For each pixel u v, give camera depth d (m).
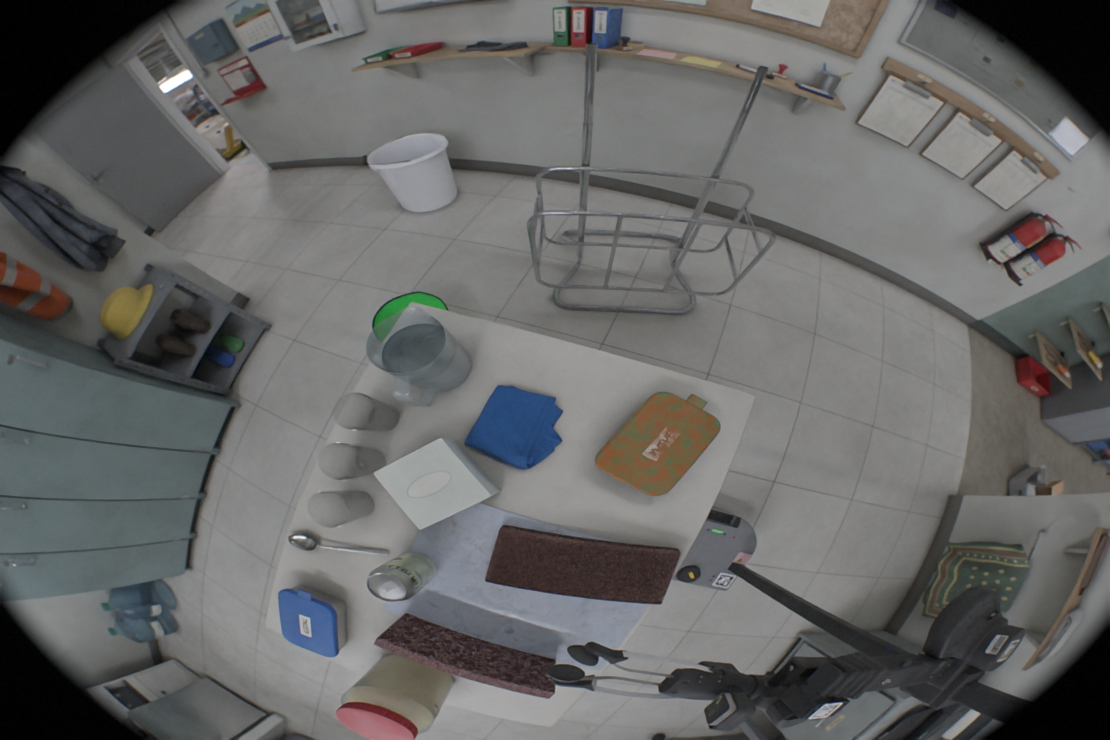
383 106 1.188
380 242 1.532
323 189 1.712
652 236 1.499
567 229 1.530
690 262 1.473
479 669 0.334
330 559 0.475
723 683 0.238
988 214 0.703
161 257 0.859
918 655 0.175
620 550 0.465
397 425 0.549
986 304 1.165
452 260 1.483
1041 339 0.999
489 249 1.498
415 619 0.433
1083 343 0.691
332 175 1.760
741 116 0.561
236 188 1.836
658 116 1.037
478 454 0.535
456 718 0.827
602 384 0.568
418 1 0.453
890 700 0.307
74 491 0.456
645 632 1.010
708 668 0.263
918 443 1.207
